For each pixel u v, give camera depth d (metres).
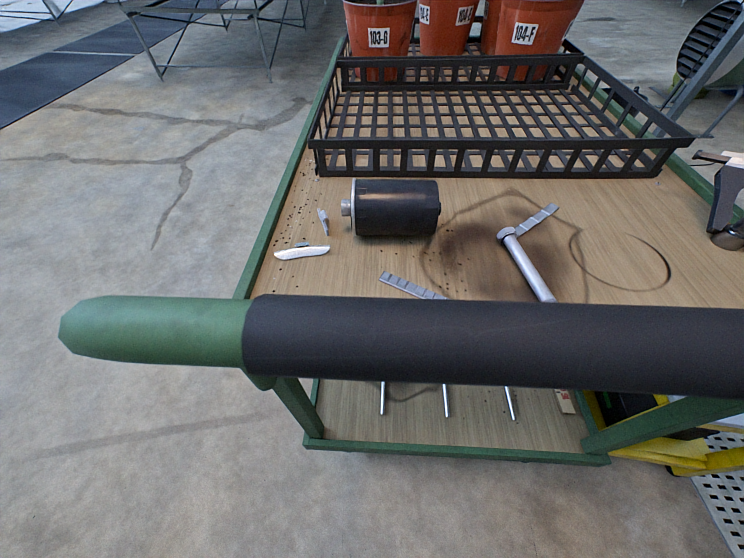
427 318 0.098
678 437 0.837
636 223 0.454
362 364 0.096
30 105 2.702
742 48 1.835
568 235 0.441
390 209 0.389
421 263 0.412
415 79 0.769
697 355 0.091
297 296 0.110
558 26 0.716
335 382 0.814
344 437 0.729
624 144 0.479
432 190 0.391
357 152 0.596
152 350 0.102
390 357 0.095
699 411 0.457
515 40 0.752
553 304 0.105
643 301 0.367
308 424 0.619
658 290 0.377
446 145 0.490
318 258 0.421
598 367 0.093
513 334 0.095
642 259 0.409
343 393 0.796
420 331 0.096
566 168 0.514
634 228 0.448
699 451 0.834
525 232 0.444
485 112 0.695
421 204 0.388
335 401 0.783
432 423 0.745
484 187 0.519
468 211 0.479
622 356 0.092
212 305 0.106
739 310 0.103
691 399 0.467
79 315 0.109
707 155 0.431
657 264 0.403
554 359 0.093
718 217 0.413
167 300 0.110
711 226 0.418
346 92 0.785
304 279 0.398
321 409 0.771
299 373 0.101
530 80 0.762
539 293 0.360
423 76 0.856
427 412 0.762
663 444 0.844
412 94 0.774
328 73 0.854
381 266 0.410
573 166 0.555
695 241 0.428
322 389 0.803
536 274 0.372
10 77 3.121
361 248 0.432
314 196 0.511
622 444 0.607
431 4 0.854
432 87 0.780
